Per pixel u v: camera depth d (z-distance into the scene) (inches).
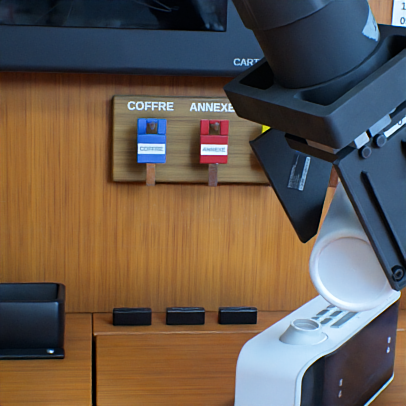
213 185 32.18
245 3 16.32
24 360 29.11
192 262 33.89
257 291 34.46
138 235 33.41
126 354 29.90
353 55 16.58
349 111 15.77
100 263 33.45
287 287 34.58
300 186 20.03
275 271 34.38
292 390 22.94
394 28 17.28
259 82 19.04
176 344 30.94
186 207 33.41
